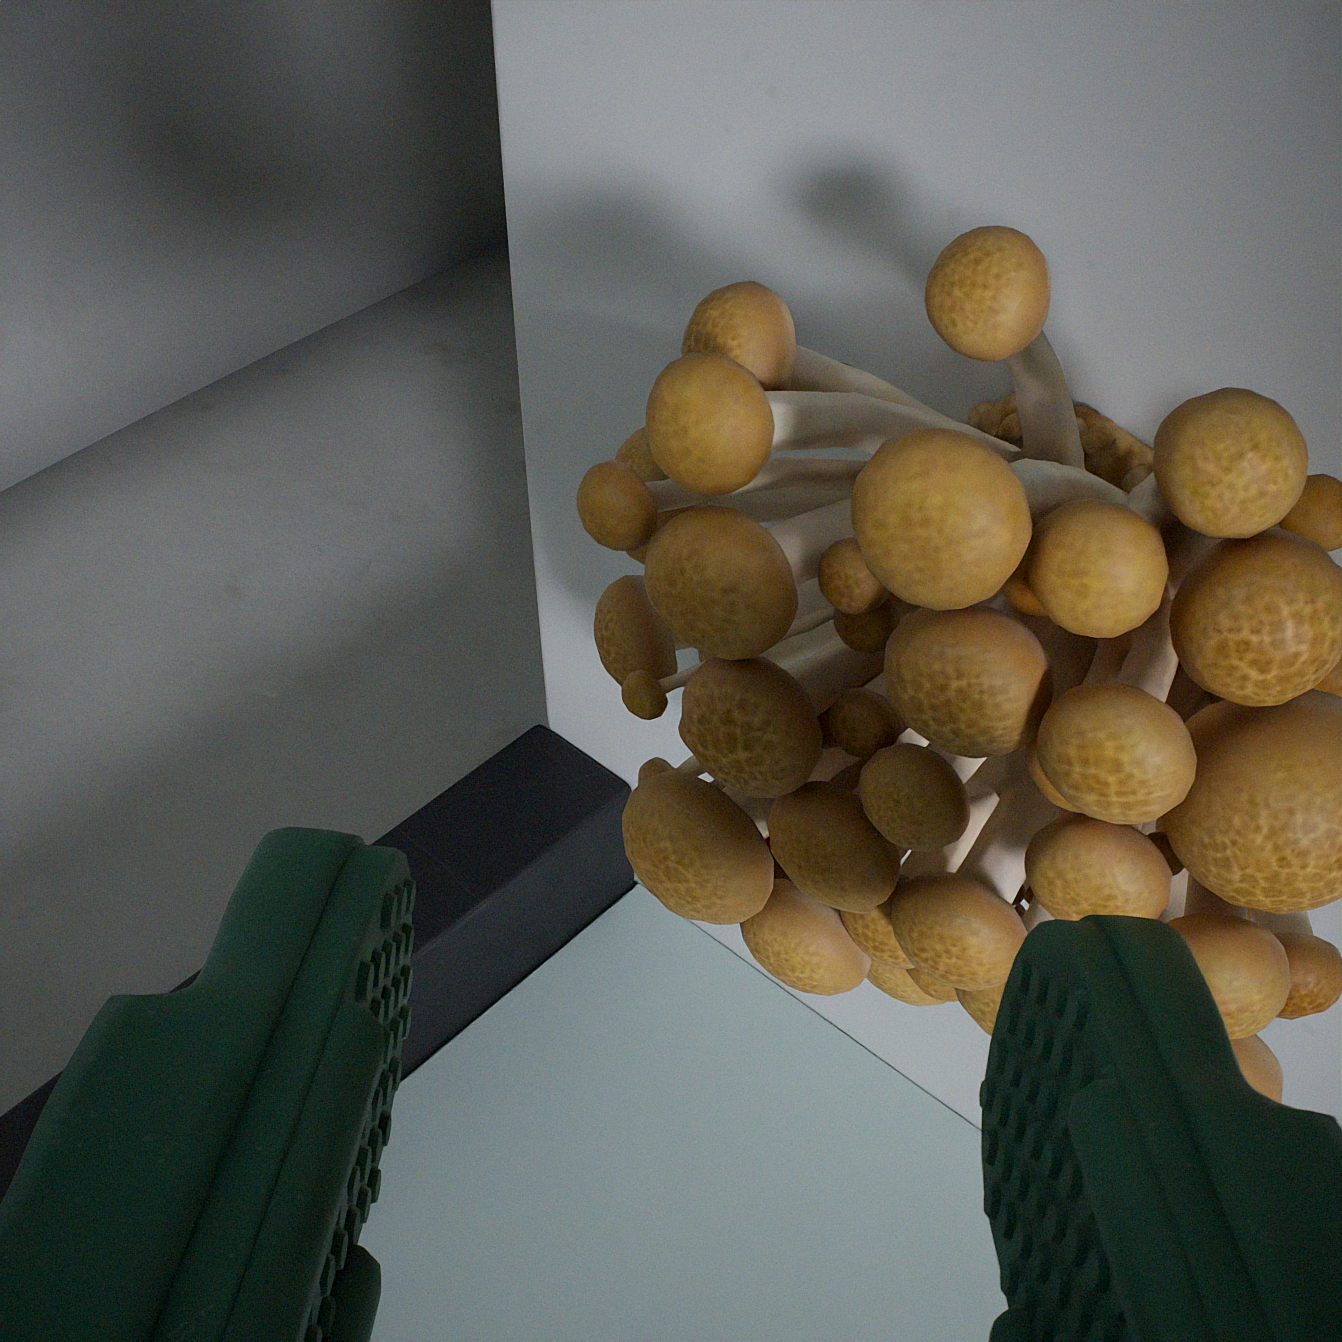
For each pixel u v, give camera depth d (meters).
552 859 0.298
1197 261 0.154
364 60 0.495
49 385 0.467
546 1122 0.289
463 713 0.397
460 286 0.569
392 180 0.534
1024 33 0.152
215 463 0.482
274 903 0.095
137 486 0.473
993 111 0.161
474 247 0.585
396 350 0.534
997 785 0.168
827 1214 0.274
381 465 0.480
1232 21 0.135
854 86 0.172
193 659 0.412
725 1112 0.290
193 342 0.504
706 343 0.149
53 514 0.463
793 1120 0.289
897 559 0.122
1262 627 0.117
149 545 0.450
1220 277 0.153
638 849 0.170
